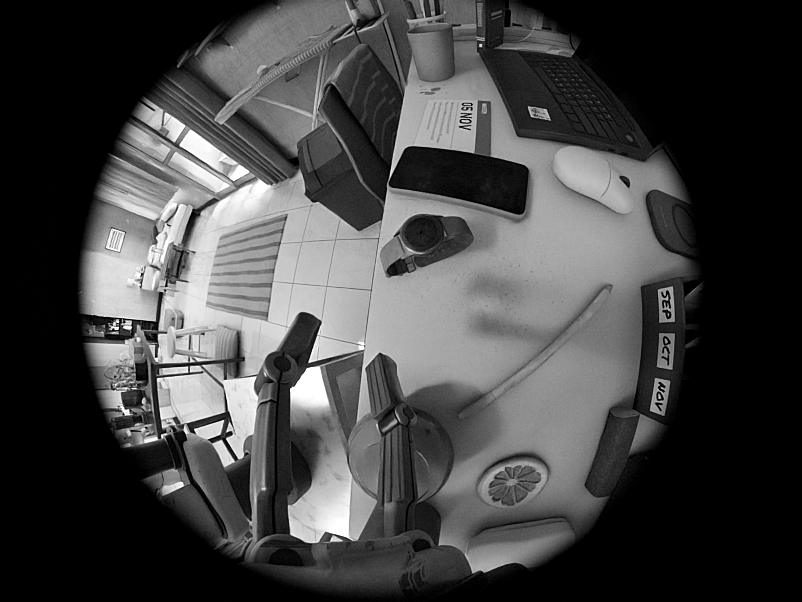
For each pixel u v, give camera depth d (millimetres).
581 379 117
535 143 164
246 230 1513
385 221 203
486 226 169
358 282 1045
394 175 195
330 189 676
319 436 272
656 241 100
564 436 111
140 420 427
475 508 118
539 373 133
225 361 1081
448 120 203
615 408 94
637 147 101
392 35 468
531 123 153
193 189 1658
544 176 157
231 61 456
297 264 1211
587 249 133
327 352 1030
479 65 213
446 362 160
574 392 117
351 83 257
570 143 149
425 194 181
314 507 246
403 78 696
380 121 385
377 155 415
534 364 129
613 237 123
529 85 160
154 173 1150
